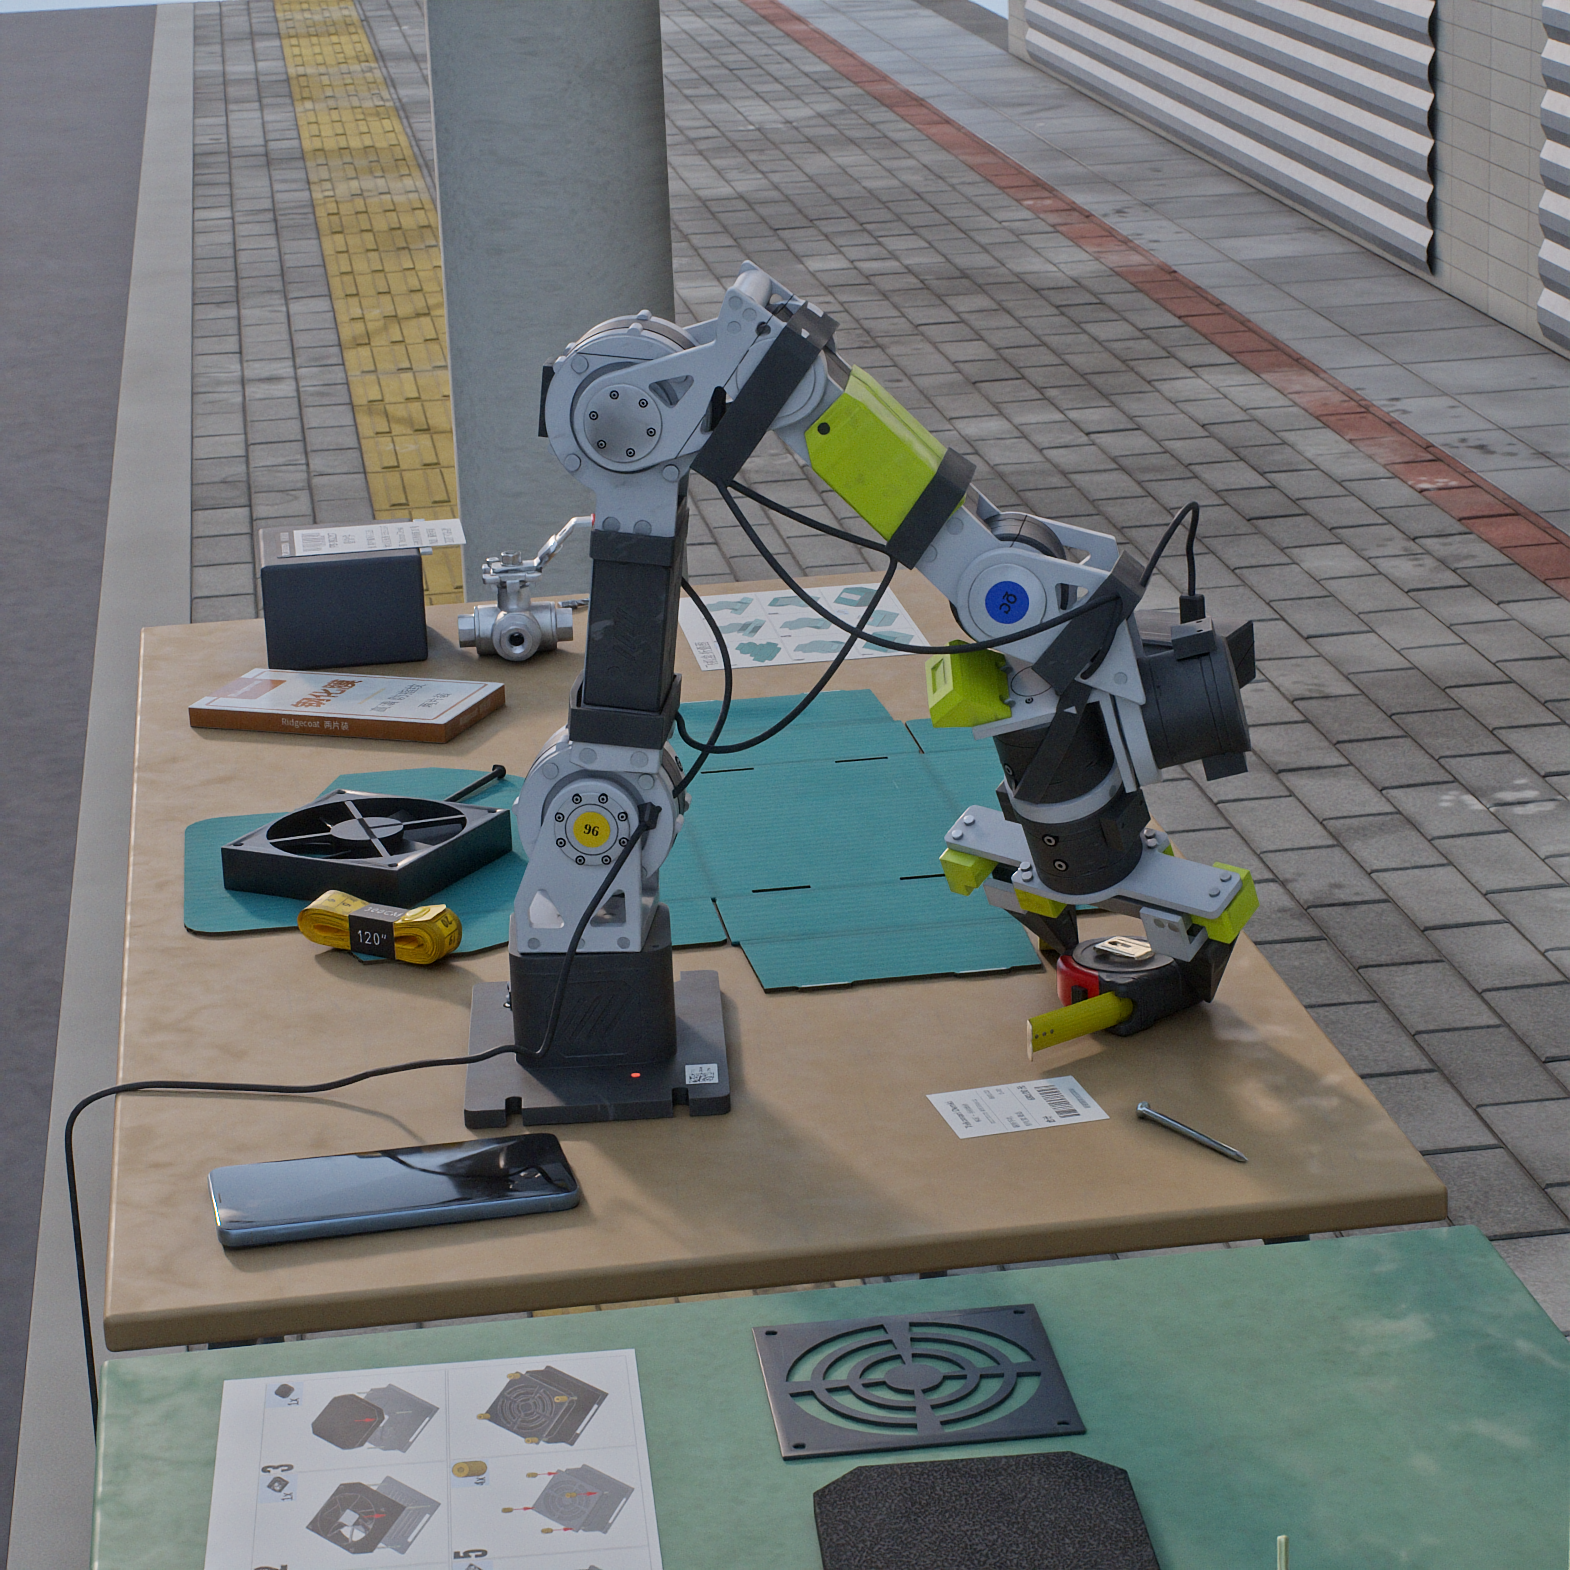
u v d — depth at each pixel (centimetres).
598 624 185.0
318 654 267.0
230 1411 158.1
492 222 398.0
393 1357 162.4
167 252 915.3
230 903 219.2
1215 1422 153.6
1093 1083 188.5
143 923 217.4
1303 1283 165.6
